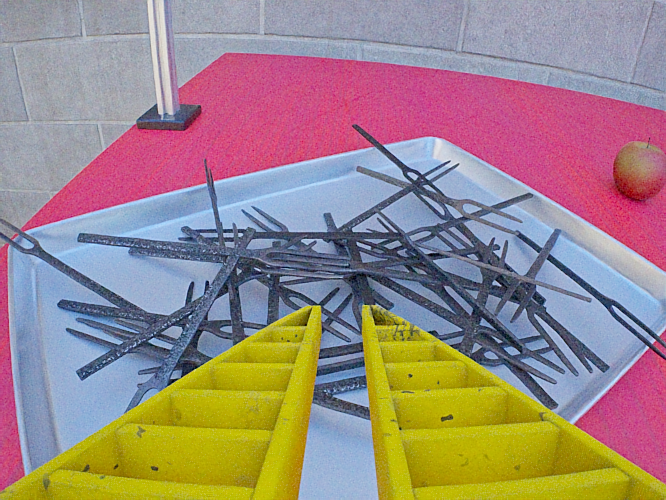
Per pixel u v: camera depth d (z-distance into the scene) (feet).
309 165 1.255
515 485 0.165
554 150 1.696
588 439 0.192
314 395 0.652
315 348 0.400
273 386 0.309
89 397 0.668
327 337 0.821
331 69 2.406
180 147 1.454
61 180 3.466
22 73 2.898
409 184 1.211
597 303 0.947
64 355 0.728
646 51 2.634
